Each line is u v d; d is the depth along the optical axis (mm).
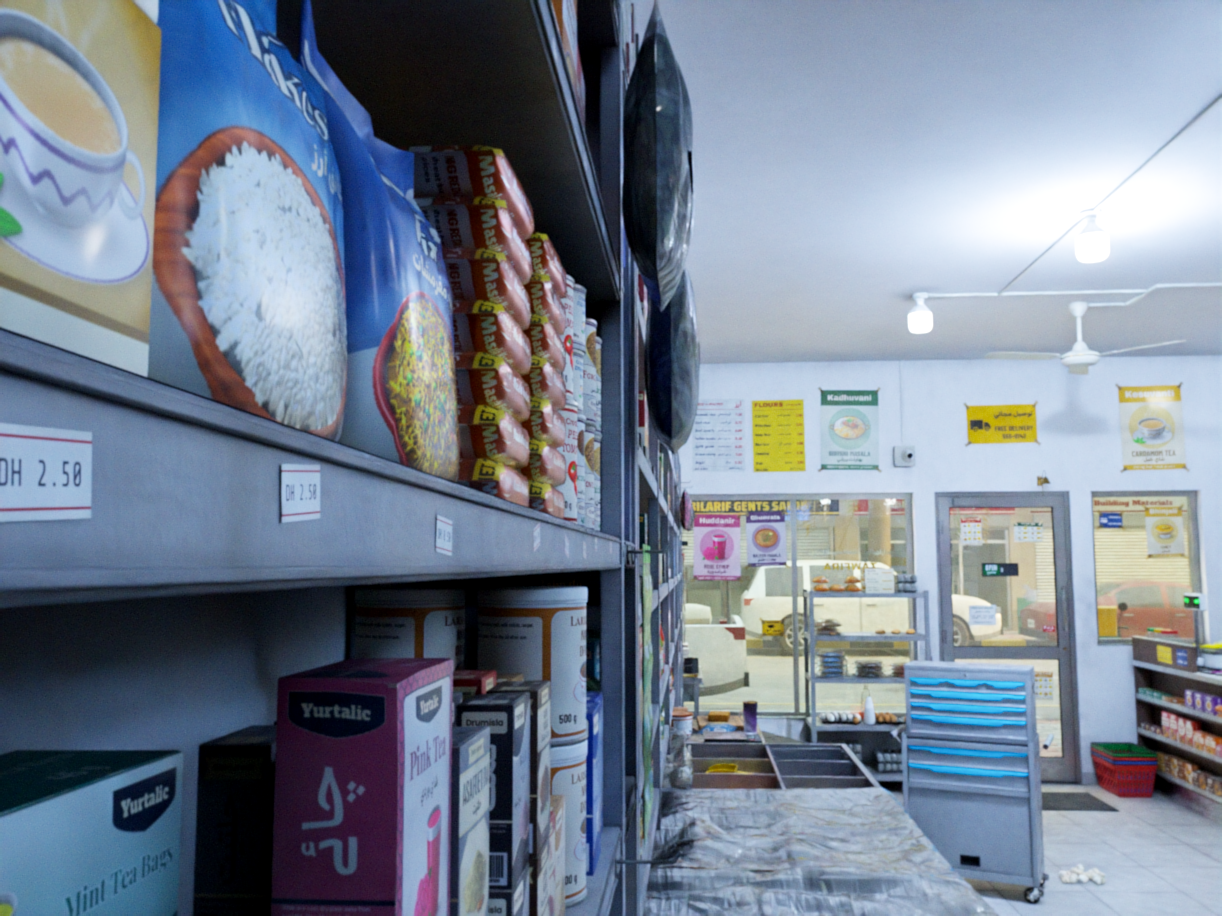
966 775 5128
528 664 891
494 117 714
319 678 382
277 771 379
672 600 4290
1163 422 7821
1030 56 3204
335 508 246
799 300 6165
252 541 200
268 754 473
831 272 5574
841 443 7977
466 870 472
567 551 694
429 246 472
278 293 274
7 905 278
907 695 5336
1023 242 5062
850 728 7342
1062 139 3832
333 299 321
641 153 1066
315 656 1105
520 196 640
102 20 181
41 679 642
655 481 2337
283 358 276
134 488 158
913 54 3189
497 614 902
